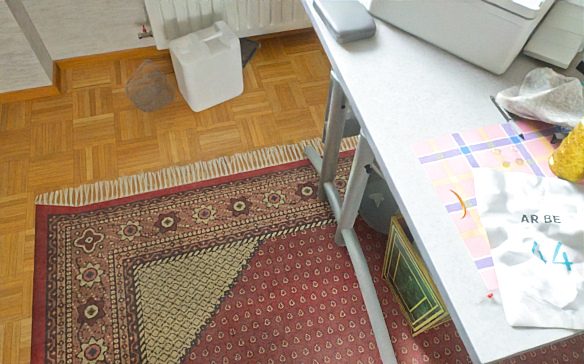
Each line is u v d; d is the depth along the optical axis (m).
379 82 0.945
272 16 1.919
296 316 1.408
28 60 1.753
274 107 1.912
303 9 1.927
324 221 1.602
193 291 1.438
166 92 1.933
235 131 1.828
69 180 1.662
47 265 1.465
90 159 1.719
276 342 1.361
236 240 1.545
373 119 0.886
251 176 1.696
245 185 1.673
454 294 0.691
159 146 1.768
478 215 0.771
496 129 0.883
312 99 1.948
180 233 1.551
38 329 1.351
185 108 1.886
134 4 1.854
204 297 1.429
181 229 1.560
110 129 1.805
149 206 1.605
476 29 0.923
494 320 0.671
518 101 0.871
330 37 1.020
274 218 1.600
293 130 1.845
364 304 1.439
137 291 1.430
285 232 1.571
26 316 1.379
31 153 1.722
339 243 1.530
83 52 1.967
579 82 0.904
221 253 1.516
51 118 1.824
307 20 1.979
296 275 1.484
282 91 1.967
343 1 1.043
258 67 2.045
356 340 1.374
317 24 1.045
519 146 0.862
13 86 1.828
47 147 1.742
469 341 0.654
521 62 1.001
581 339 1.406
